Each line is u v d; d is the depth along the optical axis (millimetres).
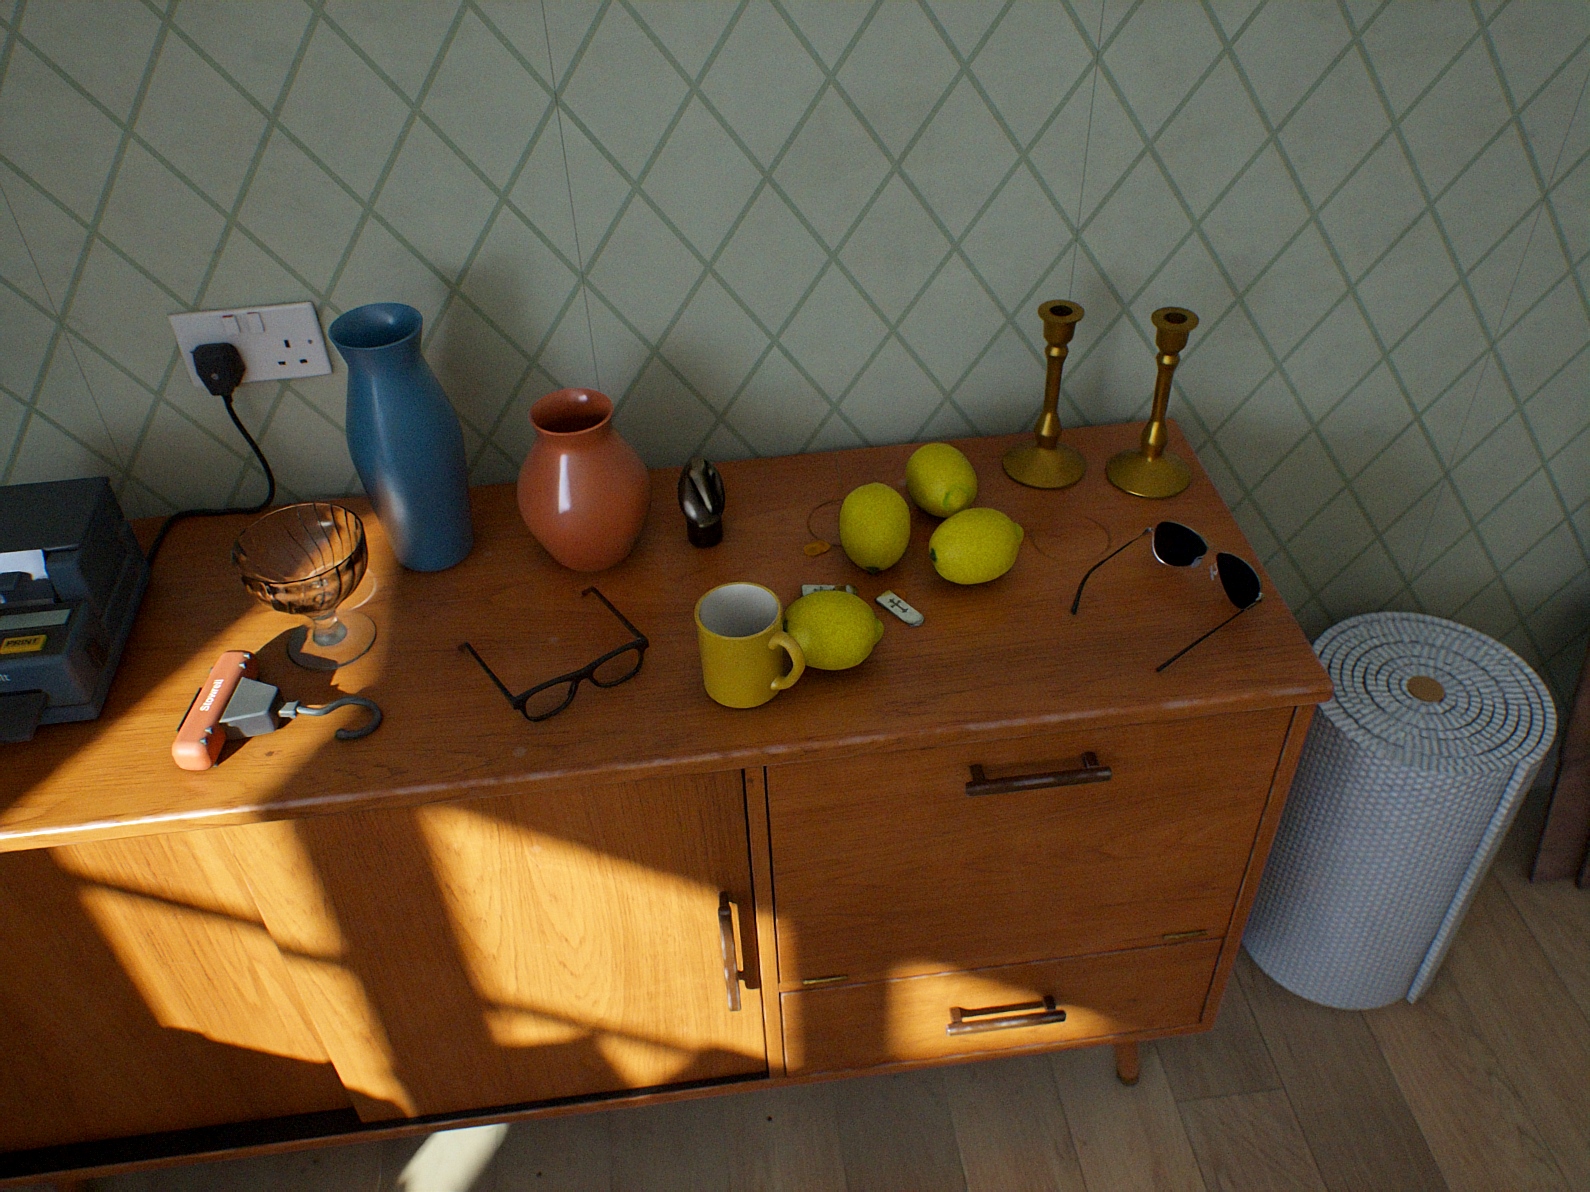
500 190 1346
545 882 1337
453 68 1264
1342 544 1805
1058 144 1386
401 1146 1799
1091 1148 1770
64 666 1219
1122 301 1517
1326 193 1461
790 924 1417
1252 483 1716
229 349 1401
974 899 1429
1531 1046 1860
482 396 1496
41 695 1231
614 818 1287
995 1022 1542
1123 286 1505
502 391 1495
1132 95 1362
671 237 1401
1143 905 1475
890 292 1474
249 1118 1588
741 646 1202
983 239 1446
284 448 1508
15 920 1309
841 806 1303
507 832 1281
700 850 1334
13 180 1281
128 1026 1443
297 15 1217
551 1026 1502
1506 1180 1722
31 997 1390
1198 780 1344
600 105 1303
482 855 1298
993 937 1479
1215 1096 1819
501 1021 1484
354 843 1264
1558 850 2032
